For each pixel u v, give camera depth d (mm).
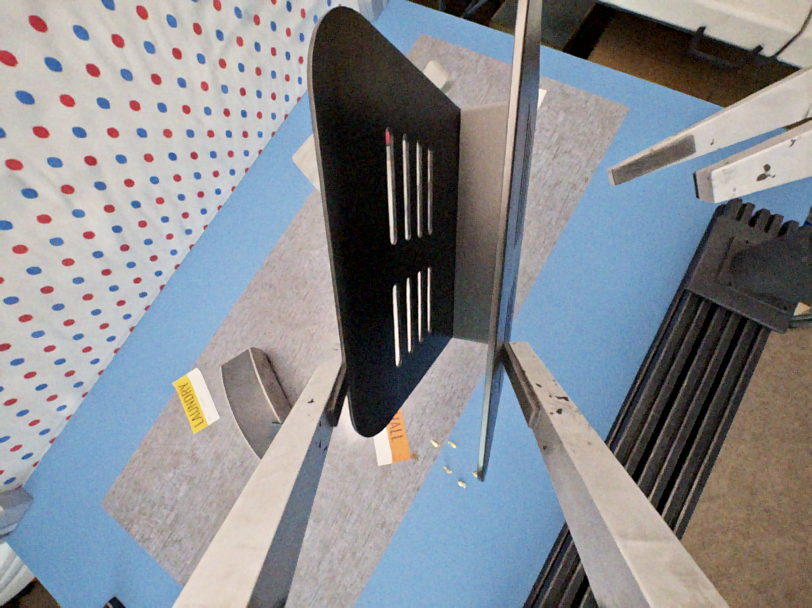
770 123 117
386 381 124
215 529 418
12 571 570
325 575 391
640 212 442
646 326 409
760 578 874
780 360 984
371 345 109
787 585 863
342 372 94
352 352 98
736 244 379
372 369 112
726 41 482
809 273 302
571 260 439
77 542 438
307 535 403
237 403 382
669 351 372
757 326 371
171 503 433
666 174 449
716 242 386
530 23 52
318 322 463
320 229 496
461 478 397
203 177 474
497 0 1136
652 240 432
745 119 118
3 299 339
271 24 445
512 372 95
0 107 271
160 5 330
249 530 51
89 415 477
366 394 110
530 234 453
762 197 426
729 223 389
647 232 435
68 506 451
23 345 378
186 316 493
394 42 561
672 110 469
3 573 555
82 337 436
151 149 393
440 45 546
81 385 470
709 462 343
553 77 506
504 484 390
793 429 941
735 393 355
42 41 273
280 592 53
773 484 918
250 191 529
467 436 407
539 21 76
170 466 444
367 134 89
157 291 504
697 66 657
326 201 77
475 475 391
